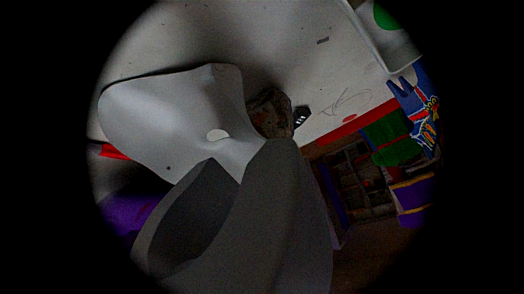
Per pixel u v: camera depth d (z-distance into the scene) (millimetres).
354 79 191
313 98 208
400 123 1623
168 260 65
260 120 144
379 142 1771
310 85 179
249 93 162
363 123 442
